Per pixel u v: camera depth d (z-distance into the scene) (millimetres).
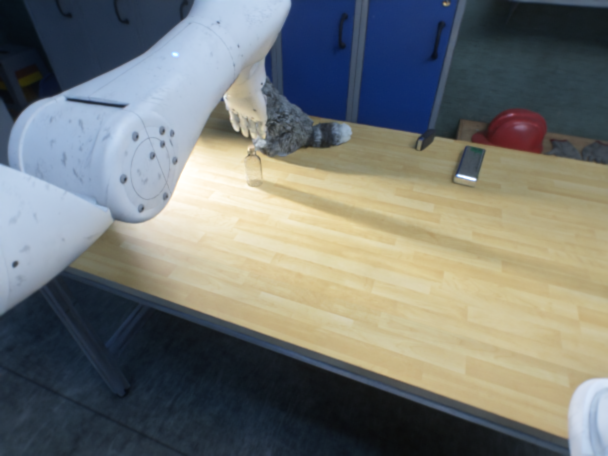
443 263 734
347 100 1421
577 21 1385
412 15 1167
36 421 1225
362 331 626
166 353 1396
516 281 700
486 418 544
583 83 1494
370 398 1267
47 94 2192
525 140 1467
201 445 1167
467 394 548
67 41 1735
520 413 528
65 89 1935
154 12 1483
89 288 1624
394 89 1325
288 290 690
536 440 550
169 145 312
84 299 1582
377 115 1407
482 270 720
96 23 1615
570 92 1528
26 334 1462
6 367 1363
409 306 661
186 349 1407
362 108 1412
